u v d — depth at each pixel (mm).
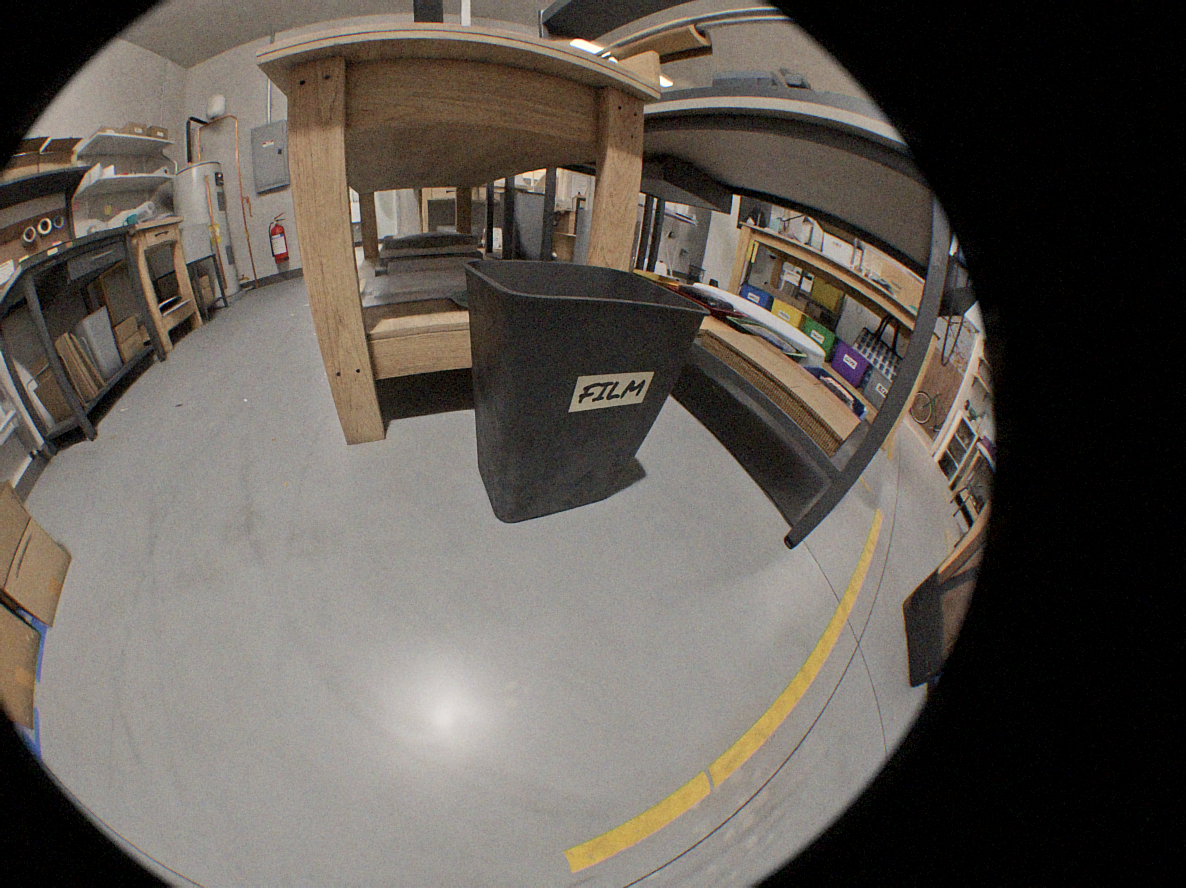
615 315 264
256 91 1077
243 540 460
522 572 441
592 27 362
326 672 312
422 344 588
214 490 545
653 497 539
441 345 599
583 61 195
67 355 504
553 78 260
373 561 454
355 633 362
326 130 262
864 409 391
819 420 319
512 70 249
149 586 342
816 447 328
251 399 824
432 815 169
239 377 948
